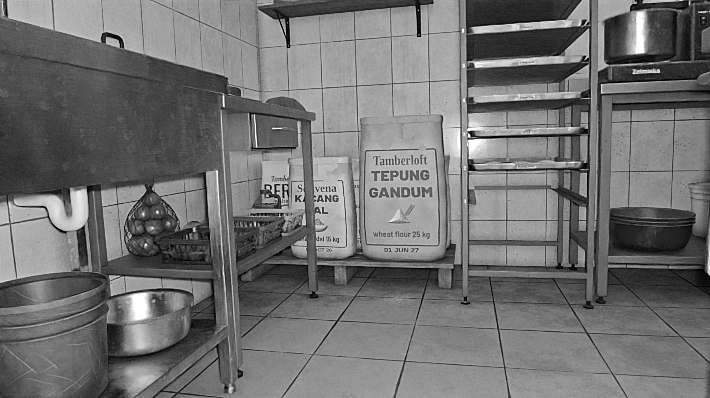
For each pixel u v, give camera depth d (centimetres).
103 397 89.6
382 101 256.9
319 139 267.4
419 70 250.5
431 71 249.2
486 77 210.9
